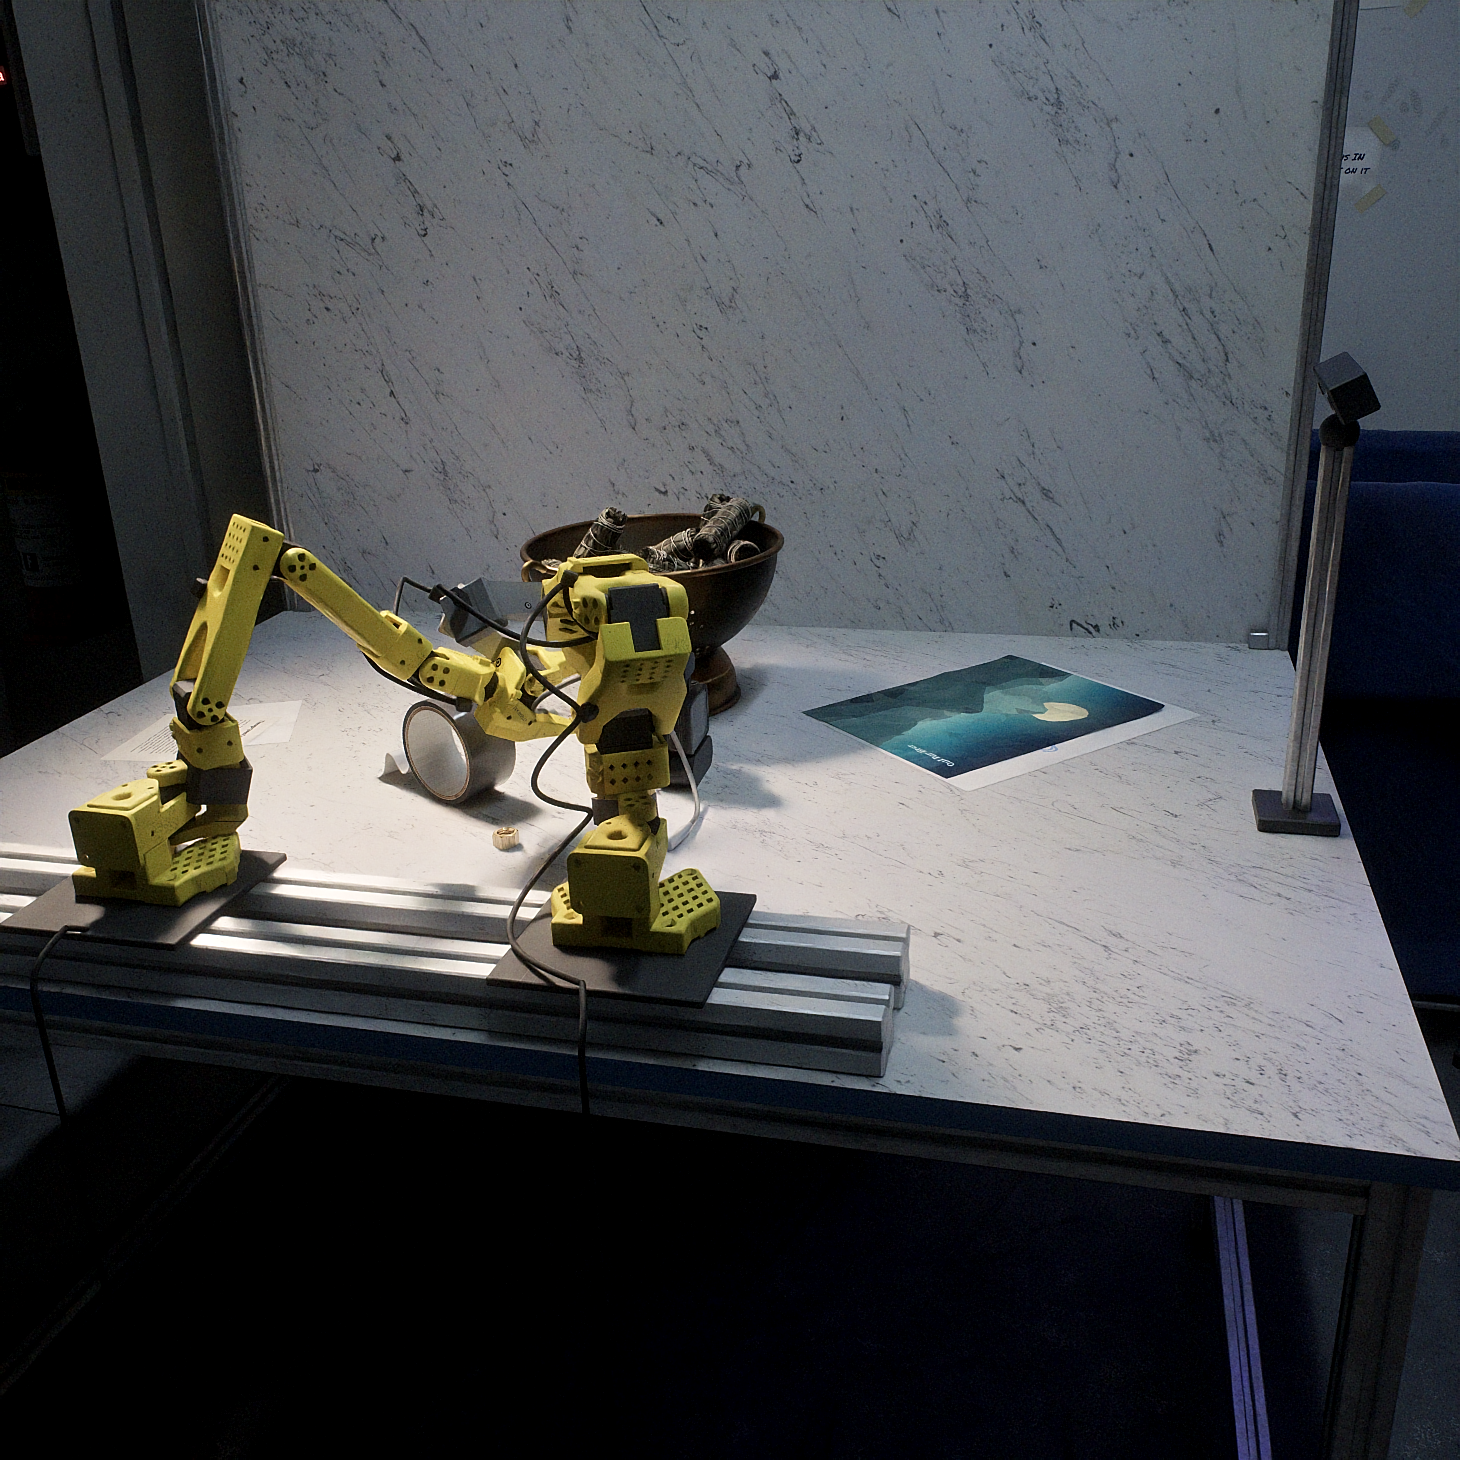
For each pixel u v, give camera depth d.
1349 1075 0.807
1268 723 1.324
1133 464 1.511
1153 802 1.167
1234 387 1.458
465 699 1.088
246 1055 0.940
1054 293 1.470
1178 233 1.421
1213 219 1.408
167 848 0.969
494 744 1.192
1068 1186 1.902
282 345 1.712
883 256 1.500
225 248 1.829
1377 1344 0.805
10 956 0.965
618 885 0.851
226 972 0.929
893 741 1.313
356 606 1.014
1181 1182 0.792
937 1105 0.803
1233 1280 1.445
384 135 1.589
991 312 1.493
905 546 1.606
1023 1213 1.856
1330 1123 0.767
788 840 1.125
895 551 1.611
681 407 1.614
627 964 0.862
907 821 1.151
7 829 1.204
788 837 1.131
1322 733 2.049
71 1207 1.939
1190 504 1.511
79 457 2.445
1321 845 1.082
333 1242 1.854
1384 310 2.228
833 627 1.662
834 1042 0.828
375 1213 1.904
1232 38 1.349
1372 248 2.202
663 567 1.380
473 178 1.581
